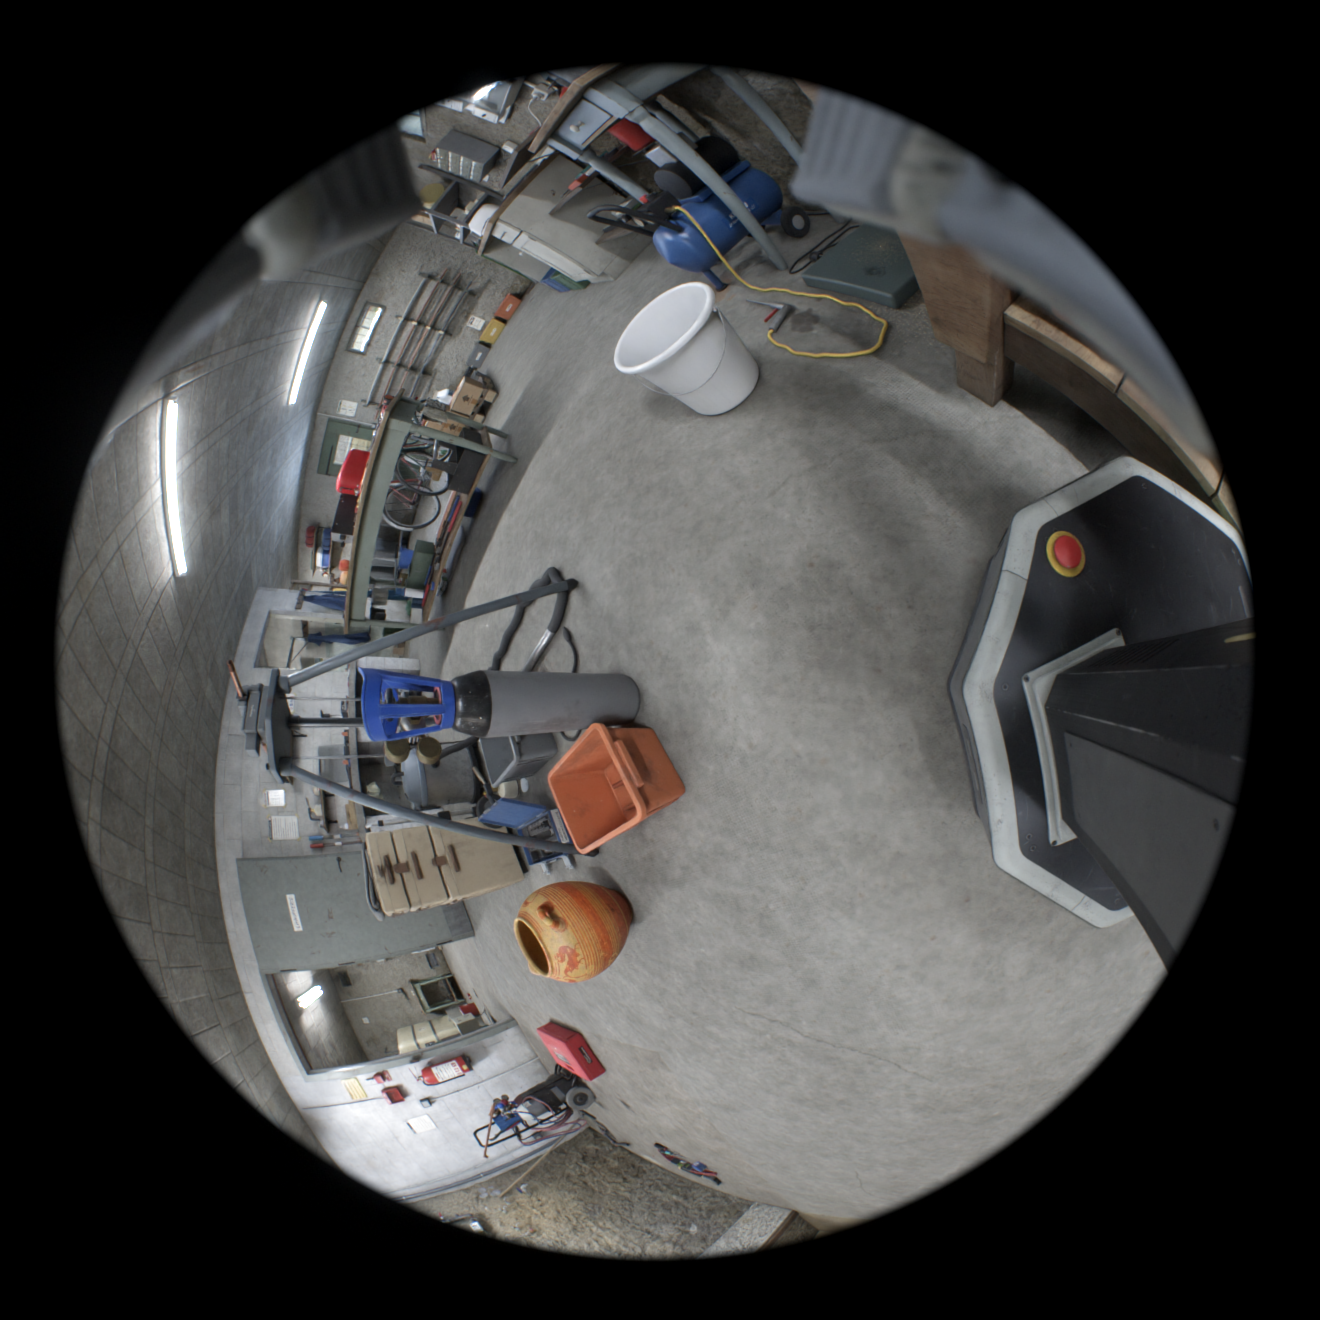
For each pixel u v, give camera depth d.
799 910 0.570
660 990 0.799
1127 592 0.116
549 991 1.310
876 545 0.526
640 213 0.409
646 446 0.943
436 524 3.201
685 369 0.584
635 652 0.928
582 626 1.098
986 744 0.233
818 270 0.469
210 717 1.326
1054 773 0.165
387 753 0.513
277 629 2.858
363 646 0.703
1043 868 0.159
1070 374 0.126
